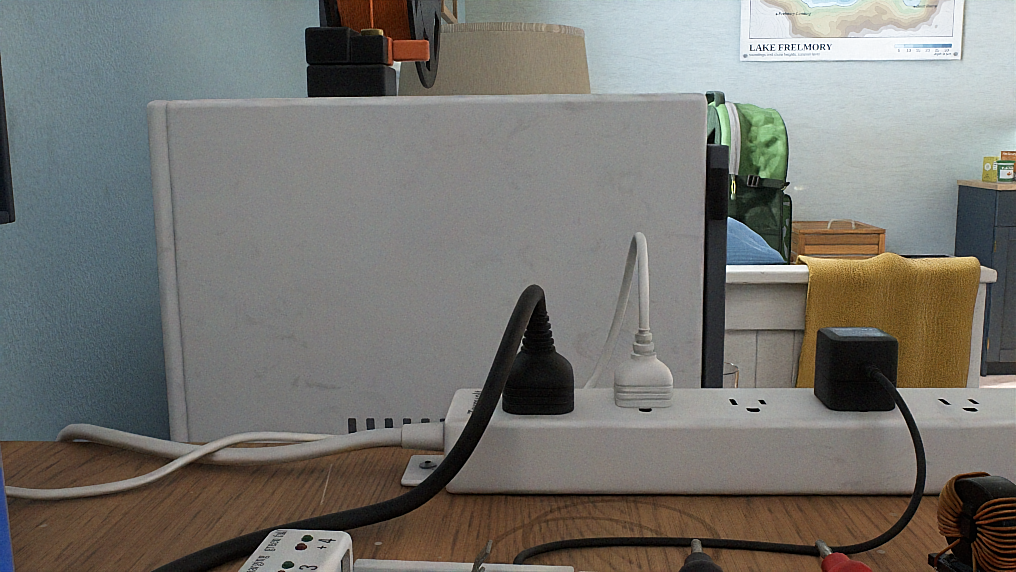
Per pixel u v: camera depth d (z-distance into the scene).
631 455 0.385
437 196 0.576
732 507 0.377
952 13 3.730
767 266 1.538
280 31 1.202
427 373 0.595
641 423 0.384
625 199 0.572
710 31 3.804
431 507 0.381
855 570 0.289
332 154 0.574
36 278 0.627
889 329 1.489
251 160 0.577
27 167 0.616
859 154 3.860
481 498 0.390
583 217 0.574
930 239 3.904
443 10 2.845
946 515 0.290
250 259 0.587
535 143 0.568
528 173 0.571
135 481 0.399
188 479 0.414
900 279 1.473
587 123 0.565
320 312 0.591
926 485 0.382
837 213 3.903
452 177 0.574
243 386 0.601
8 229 0.594
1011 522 0.269
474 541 0.349
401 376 0.596
